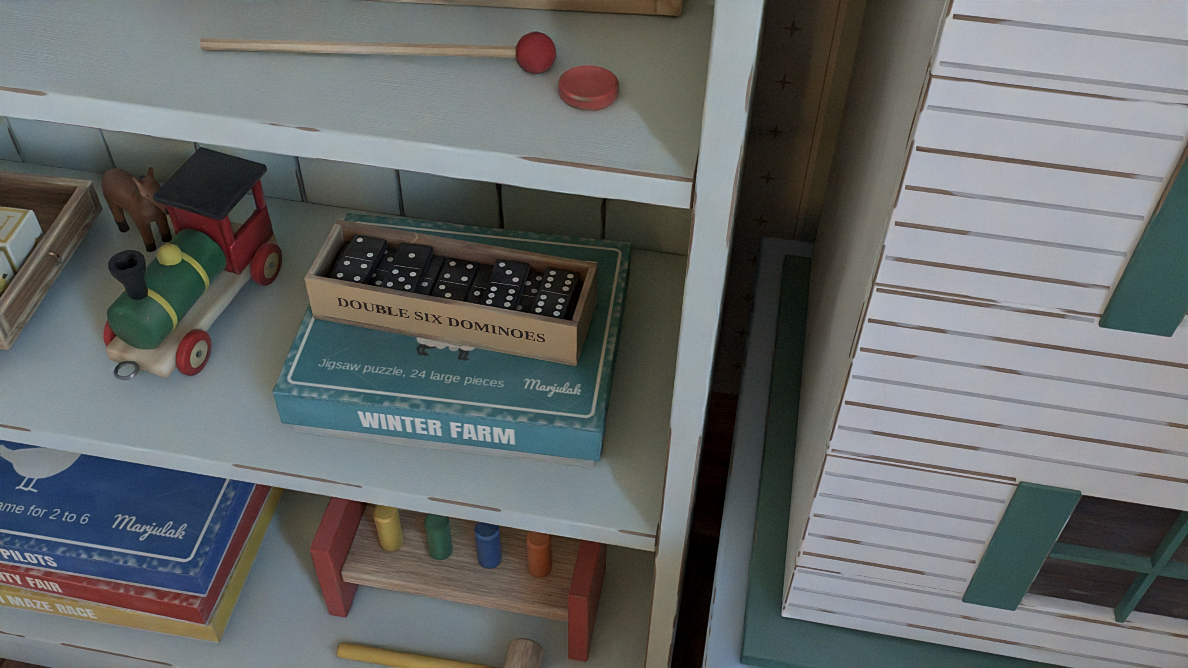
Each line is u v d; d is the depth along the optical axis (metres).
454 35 0.609
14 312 0.829
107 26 0.609
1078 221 0.426
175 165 0.968
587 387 0.773
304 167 0.942
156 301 0.801
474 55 0.582
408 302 0.776
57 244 0.873
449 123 0.558
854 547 0.602
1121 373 0.477
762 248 0.896
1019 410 0.504
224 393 0.828
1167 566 0.568
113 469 1.041
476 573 1.047
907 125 0.432
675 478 0.695
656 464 0.792
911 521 0.577
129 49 0.595
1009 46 0.380
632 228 0.923
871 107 0.582
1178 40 0.367
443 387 0.771
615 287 0.838
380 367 0.782
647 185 0.539
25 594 1.053
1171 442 0.501
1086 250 0.433
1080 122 0.395
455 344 0.798
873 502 0.570
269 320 0.877
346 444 0.799
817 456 0.591
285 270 0.914
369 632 1.080
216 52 0.595
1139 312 0.448
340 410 0.772
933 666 0.649
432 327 0.790
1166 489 0.524
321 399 0.767
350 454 0.793
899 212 0.438
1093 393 0.488
